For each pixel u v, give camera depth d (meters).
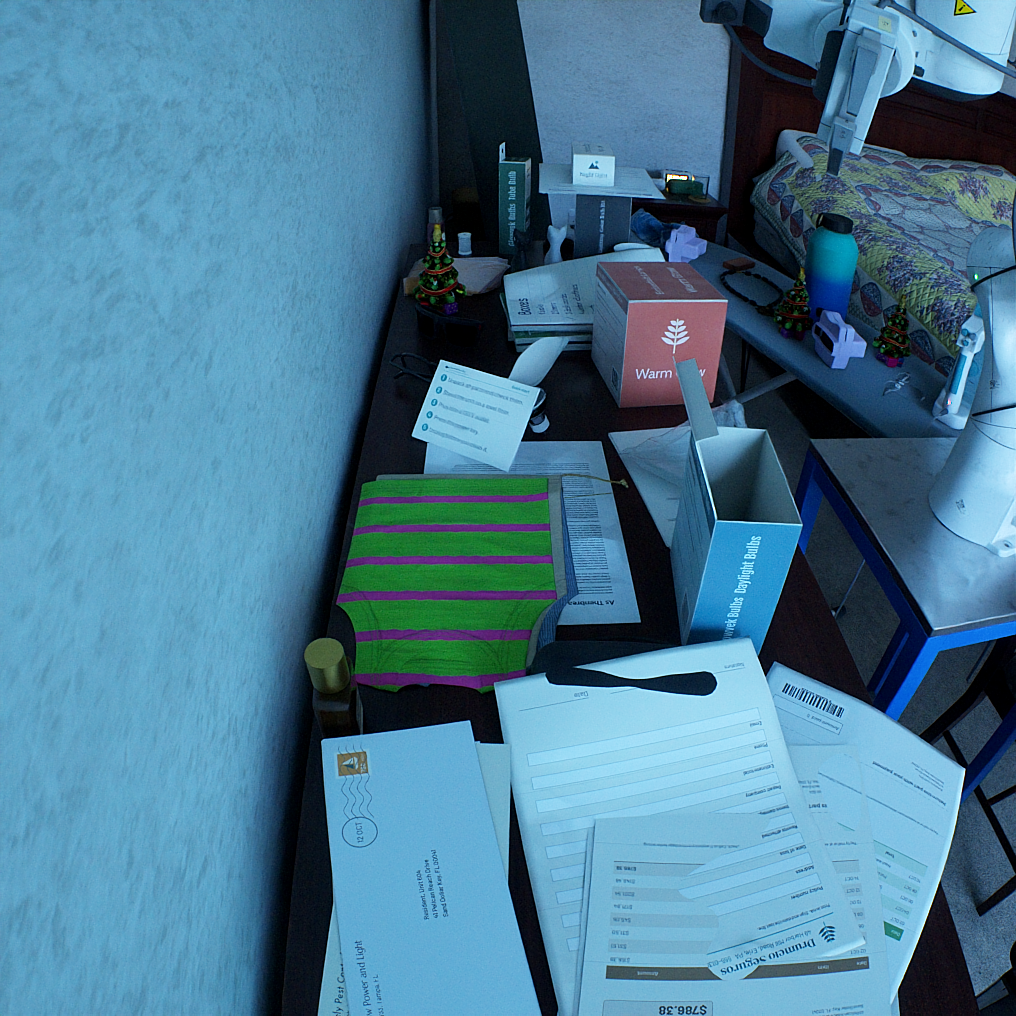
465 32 1.644
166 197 0.323
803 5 0.432
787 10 0.444
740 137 2.909
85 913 0.210
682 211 2.765
